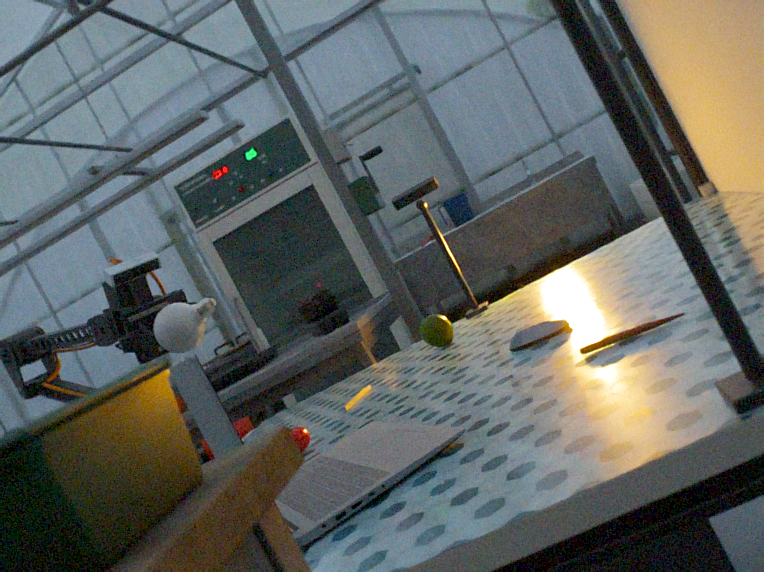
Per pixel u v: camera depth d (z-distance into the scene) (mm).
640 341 927
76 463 370
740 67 1222
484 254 4107
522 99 5940
